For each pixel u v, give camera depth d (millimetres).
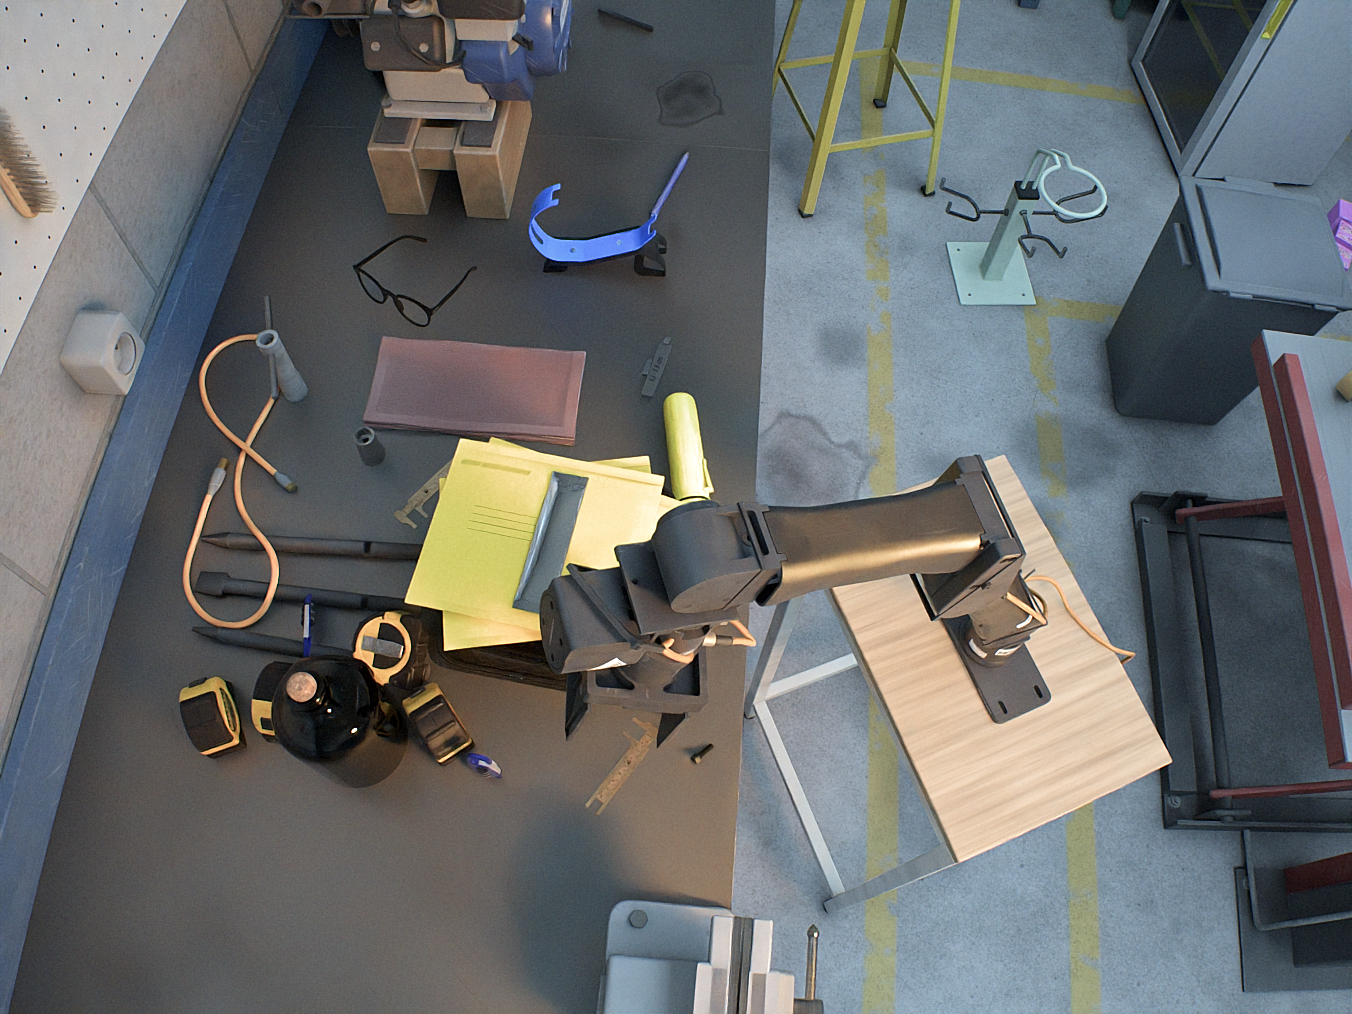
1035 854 1852
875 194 2584
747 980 821
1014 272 2471
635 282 1314
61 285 978
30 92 851
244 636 1073
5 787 921
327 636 1094
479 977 941
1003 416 2286
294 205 1373
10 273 862
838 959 1768
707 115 1456
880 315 2407
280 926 956
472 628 944
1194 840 1859
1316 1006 1709
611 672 802
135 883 969
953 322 2403
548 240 1312
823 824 1879
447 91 1244
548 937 959
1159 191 2624
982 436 2261
